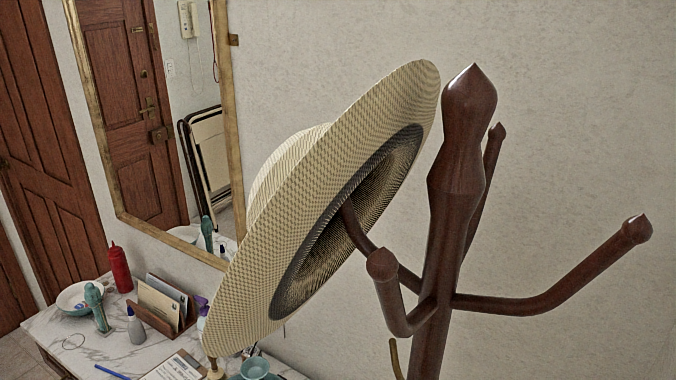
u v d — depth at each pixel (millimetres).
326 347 1137
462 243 421
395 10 681
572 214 659
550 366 789
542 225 692
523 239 719
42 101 1503
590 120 594
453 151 376
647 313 655
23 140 1740
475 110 348
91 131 1355
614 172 604
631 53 538
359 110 332
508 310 420
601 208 632
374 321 996
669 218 588
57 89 1345
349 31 738
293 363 1256
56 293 2309
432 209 410
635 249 628
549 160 646
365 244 491
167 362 1239
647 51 528
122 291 1485
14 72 1553
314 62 802
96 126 1288
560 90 600
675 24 502
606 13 535
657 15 508
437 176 389
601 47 553
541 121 630
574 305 716
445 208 395
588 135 603
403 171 560
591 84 576
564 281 380
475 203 393
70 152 1531
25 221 2115
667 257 608
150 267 1509
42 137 1620
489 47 628
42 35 1267
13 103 1640
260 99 911
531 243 714
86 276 1952
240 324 380
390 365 1028
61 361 1240
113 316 1398
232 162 1005
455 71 669
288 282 401
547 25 576
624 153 587
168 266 1432
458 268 437
